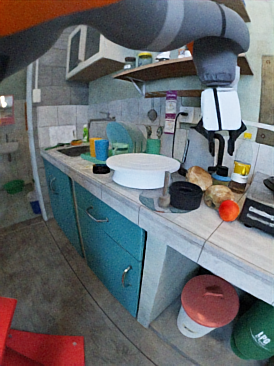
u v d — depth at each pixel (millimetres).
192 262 755
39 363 402
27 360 326
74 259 1202
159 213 416
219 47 231
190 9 142
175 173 737
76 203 934
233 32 176
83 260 1203
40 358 465
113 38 171
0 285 821
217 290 609
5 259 1056
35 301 796
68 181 897
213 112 335
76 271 1093
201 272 994
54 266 1104
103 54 809
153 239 482
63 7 79
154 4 119
